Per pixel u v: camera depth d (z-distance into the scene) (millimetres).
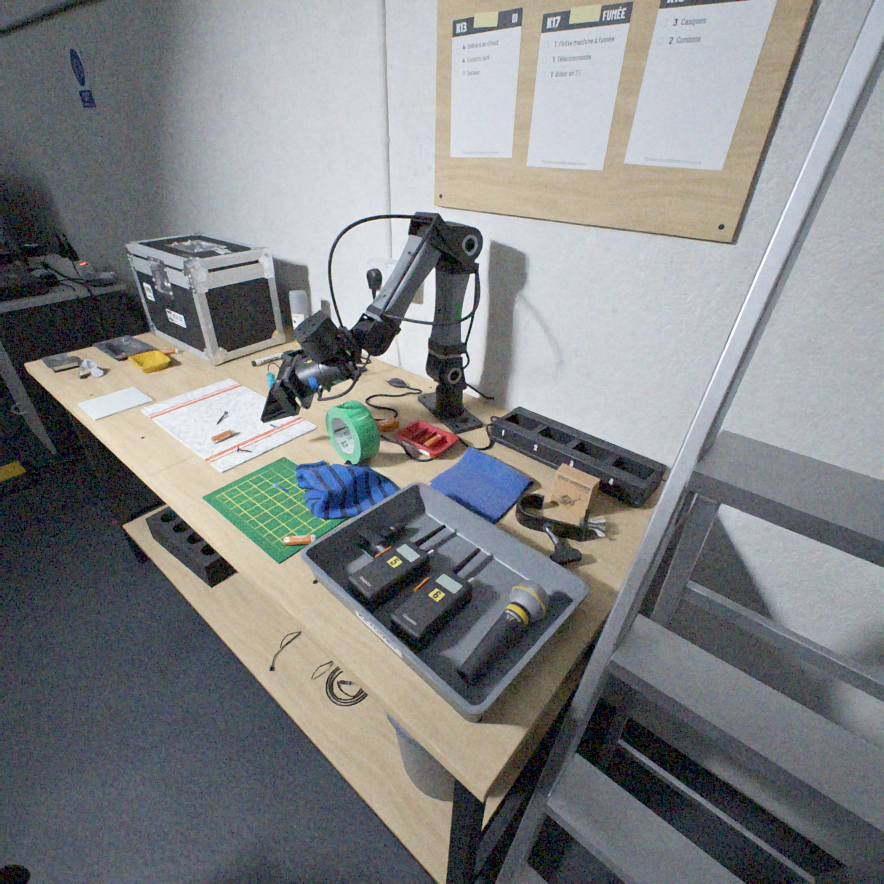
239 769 1223
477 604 678
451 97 929
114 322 2313
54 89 2129
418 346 1289
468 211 1021
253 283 1345
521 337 1065
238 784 1195
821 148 378
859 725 928
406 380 1289
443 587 658
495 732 537
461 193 1001
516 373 1114
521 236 966
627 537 799
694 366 854
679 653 534
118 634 1543
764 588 939
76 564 1786
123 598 1661
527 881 710
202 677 1426
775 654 981
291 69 1181
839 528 387
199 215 1755
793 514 405
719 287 779
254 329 1400
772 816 1157
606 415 1007
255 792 1182
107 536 1910
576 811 596
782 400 787
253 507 845
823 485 429
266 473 929
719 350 817
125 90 1735
